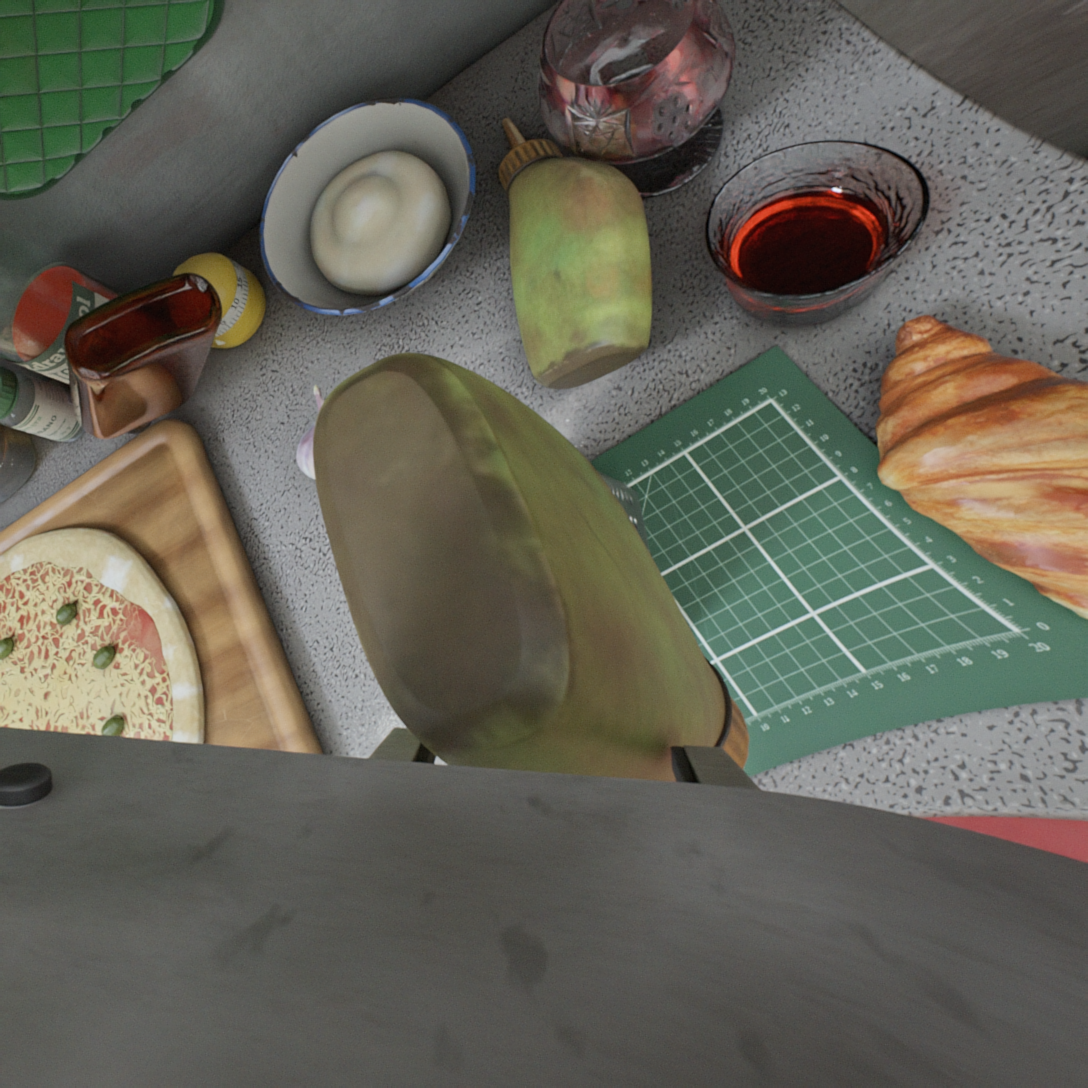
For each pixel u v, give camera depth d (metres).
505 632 0.120
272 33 0.527
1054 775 0.362
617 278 0.427
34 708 0.642
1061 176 0.400
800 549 0.411
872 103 0.440
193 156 0.598
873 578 0.393
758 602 0.417
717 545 0.433
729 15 0.490
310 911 0.057
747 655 0.414
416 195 0.535
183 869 0.063
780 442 0.426
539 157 0.497
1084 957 0.054
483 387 0.150
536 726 0.116
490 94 0.571
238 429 0.632
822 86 0.454
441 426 0.137
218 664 0.571
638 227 0.434
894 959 0.051
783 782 0.398
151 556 0.626
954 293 0.404
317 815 0.070
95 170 0.582
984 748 0.370
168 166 0.599
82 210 0.611
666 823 0.064
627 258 0.428
